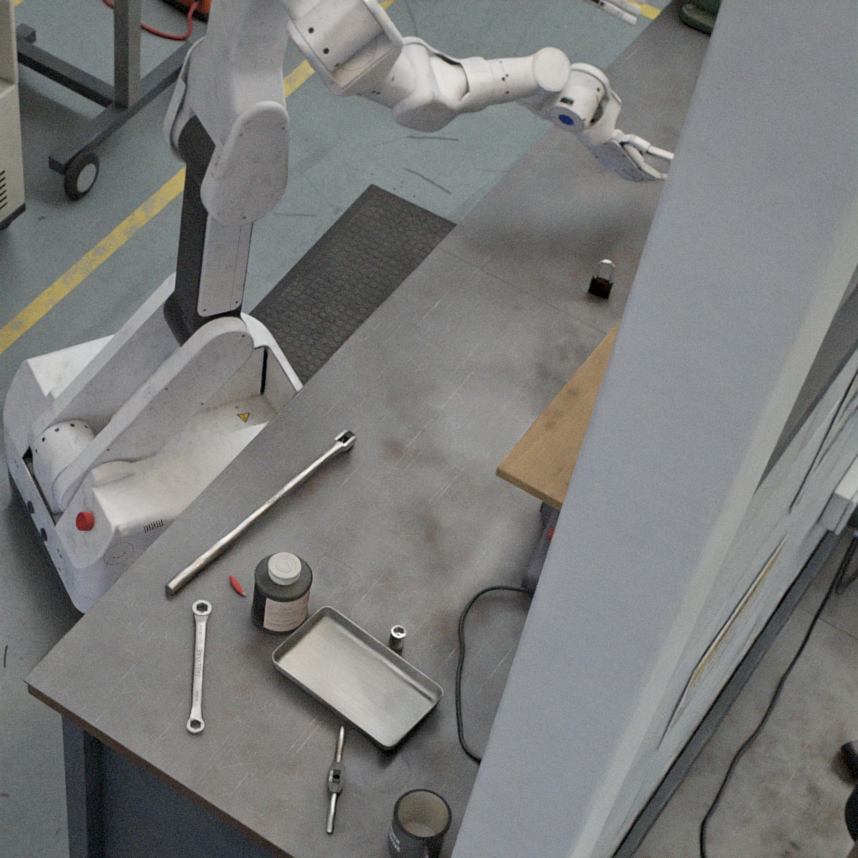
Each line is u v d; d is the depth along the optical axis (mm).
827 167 1133
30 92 4894
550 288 3274
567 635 1617
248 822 2602
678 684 2049
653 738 2143
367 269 4545
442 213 4695
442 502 2968
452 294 3252
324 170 4770
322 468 2998
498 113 4941
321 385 3107
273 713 2713
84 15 5100
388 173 4776
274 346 3869
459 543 2920
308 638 2789
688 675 2102
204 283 3398
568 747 1735
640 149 3208
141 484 3627
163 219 4629
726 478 1368
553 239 3350
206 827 2863
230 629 2799
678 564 1465
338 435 2993
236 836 2818
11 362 4314
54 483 3674
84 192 4642
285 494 2928
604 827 2211
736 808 2715
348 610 2831
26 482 3847
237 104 3041
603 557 1515
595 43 5143
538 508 2971
